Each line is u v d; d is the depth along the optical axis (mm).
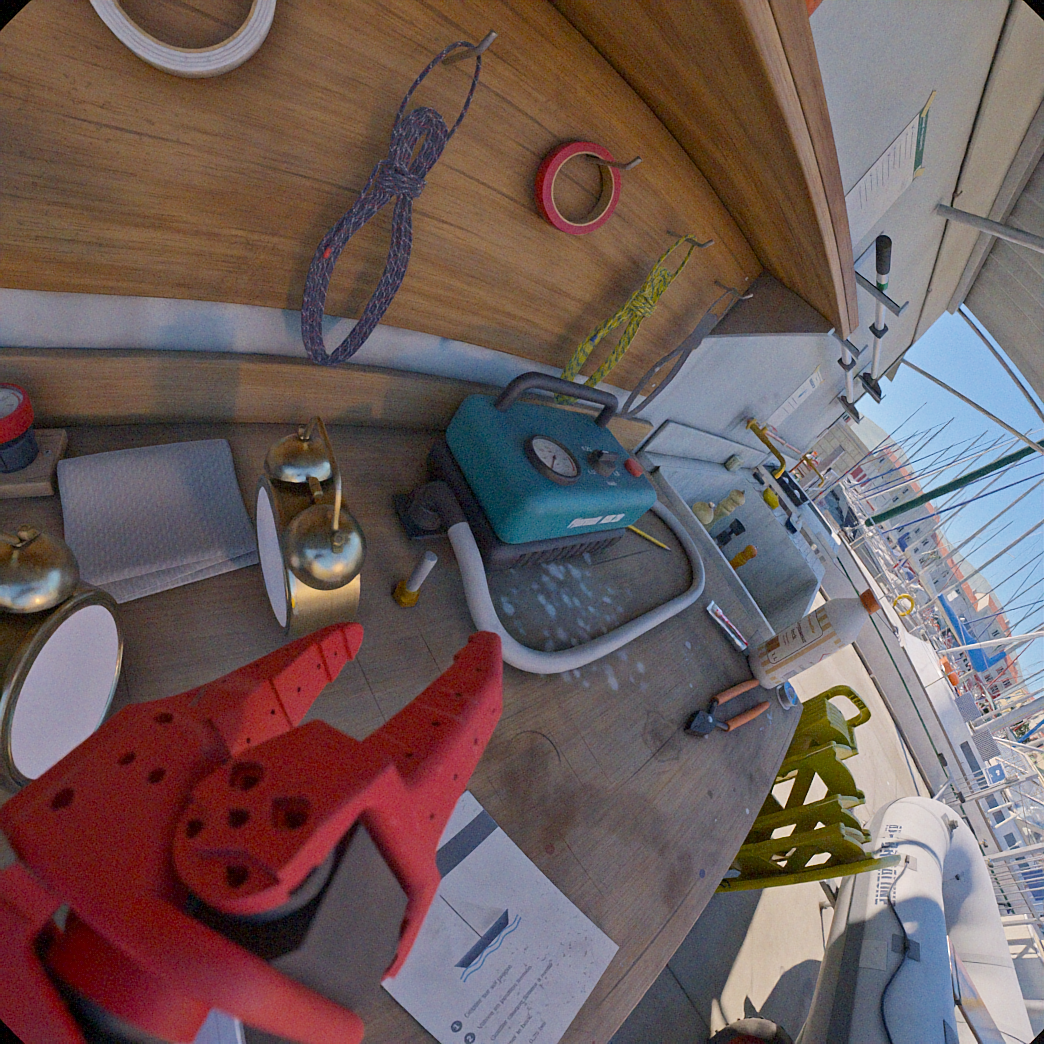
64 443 214
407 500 420
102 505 216
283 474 213
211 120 140
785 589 1376
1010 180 535
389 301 316
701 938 943
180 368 273
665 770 383
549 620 440
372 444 460
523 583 454
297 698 88
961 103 308
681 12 114
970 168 470
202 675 216
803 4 89
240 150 167
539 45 184
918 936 507
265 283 265
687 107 219
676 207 384
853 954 554
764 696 583
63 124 92
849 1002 441
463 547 362
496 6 149
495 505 383
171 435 302
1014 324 1003
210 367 293
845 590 5232
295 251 258
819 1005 493
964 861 845
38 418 201
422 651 335
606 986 195
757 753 481
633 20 141
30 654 86
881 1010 384
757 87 141
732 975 860
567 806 304
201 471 284
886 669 4345
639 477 502
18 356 161
